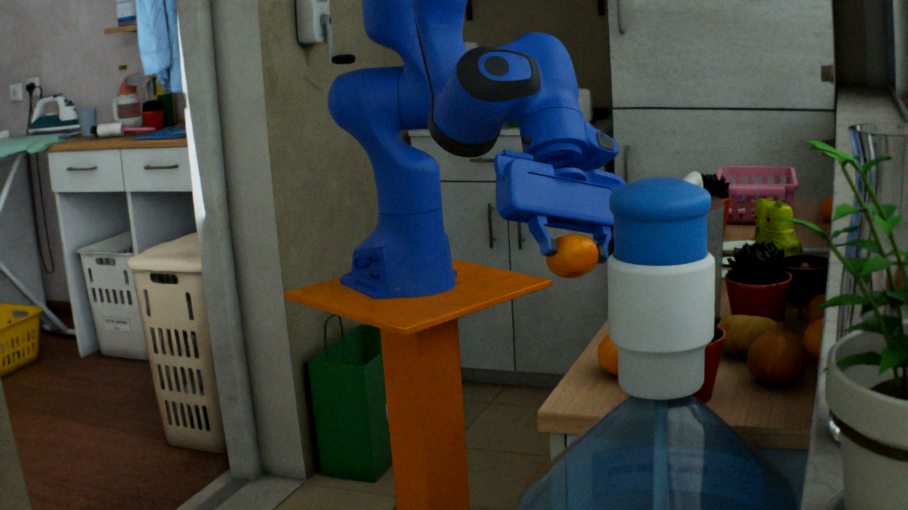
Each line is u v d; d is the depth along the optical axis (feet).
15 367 12.072
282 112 8.378
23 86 13.898
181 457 9.492
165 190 11.284
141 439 9.934
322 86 8.991
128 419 10.465
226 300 8.509
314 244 8.975
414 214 5.648
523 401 10.499
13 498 5.507
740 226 6.173
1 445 5.434
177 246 9.725
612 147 4.422
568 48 10.913
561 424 3.580
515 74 4.260
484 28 11.197
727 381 3.736
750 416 3.404
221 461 9.387
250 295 8.641
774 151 8.928
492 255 10.462
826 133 8.708
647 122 9.297
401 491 6.199
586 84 10.942
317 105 8.924
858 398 1.431
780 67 8.718
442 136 4.561
